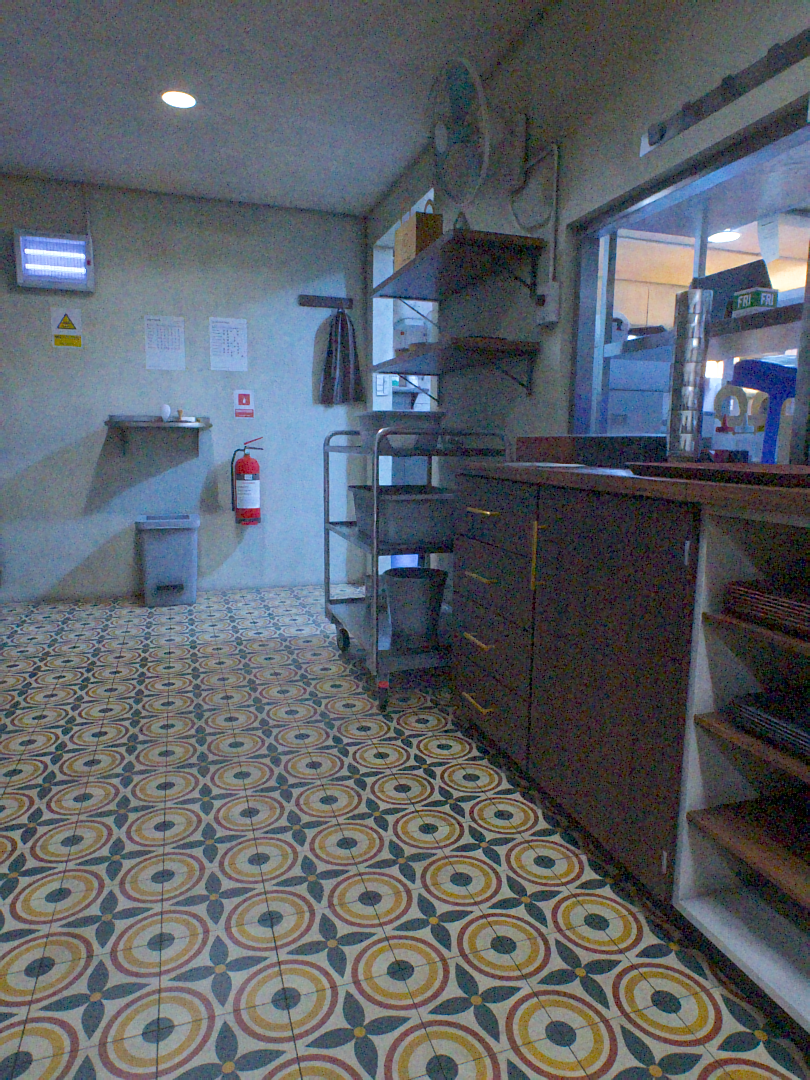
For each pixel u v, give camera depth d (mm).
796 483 964
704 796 1207
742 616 1102
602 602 1380
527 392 2287
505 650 1804
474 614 1987
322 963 1211
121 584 3974
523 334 2333
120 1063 1013
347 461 4295
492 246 2163
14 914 1326
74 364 3734
